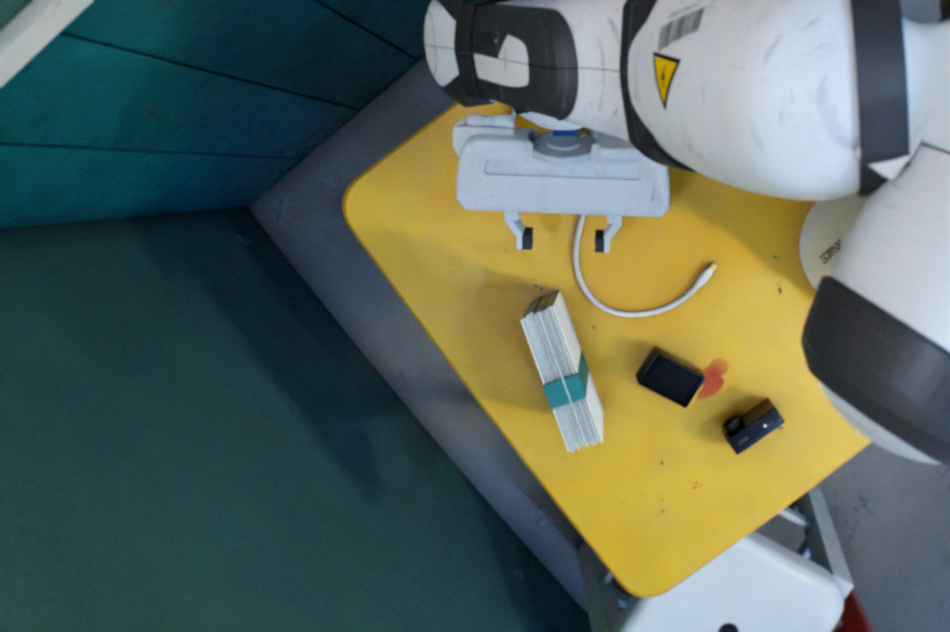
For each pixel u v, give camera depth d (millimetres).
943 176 320
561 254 979
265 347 1346
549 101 476
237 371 1216
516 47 500
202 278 1321
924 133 333
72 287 1000
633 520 968
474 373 973
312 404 1346
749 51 340
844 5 338
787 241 980
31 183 907
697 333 976
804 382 975
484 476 1680
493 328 975
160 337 1100
